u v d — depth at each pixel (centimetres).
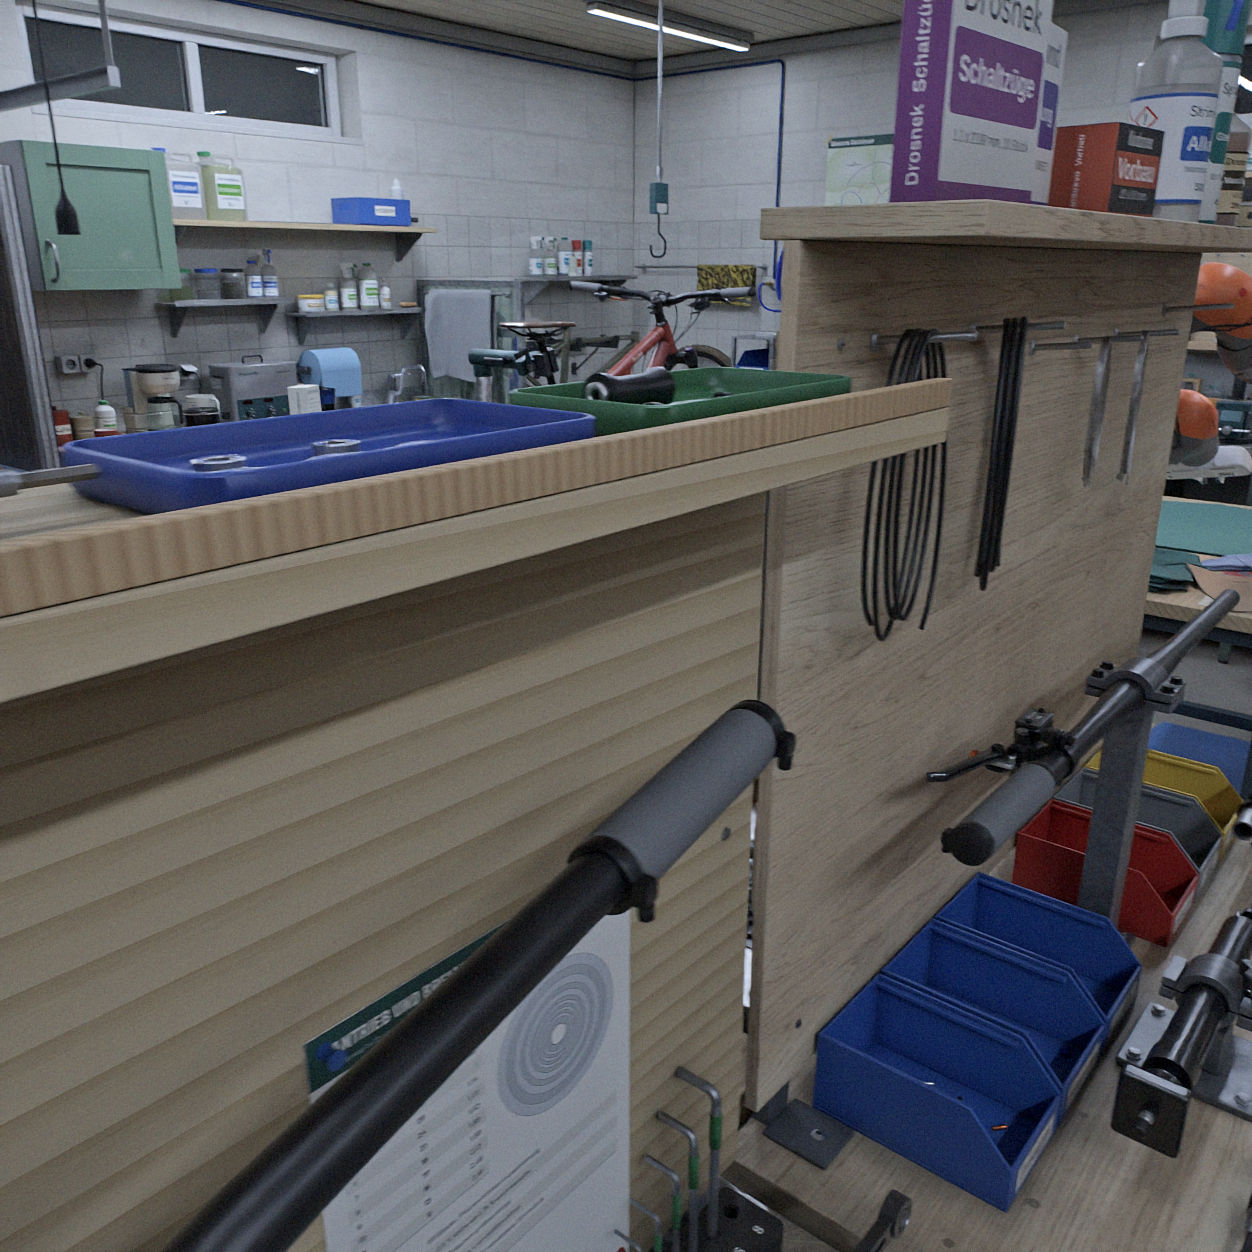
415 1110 30.8
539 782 52.6
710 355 630.5
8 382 357.0
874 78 544.6
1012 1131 87.2
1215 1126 88.2
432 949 49.2
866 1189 82.2
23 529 29.1
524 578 48.8
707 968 69.4
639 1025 64.4
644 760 59.1
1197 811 126.5
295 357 503.0
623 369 357.8
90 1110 37.6
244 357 463.8
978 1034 89.9
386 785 45.0
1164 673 101.4
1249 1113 88.5
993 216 56.2
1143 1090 78.9
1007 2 61.1
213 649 37.5
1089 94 484.1
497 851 51.3
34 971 35.0
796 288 63.5
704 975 69.3
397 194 516.5
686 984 67.7
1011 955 98.4
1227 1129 87.9
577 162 614.9
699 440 38.8
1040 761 83.1
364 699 43.1
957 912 107.8
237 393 455.5
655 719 59.1
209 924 39.7
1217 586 248.3
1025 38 63.5
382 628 43.1
